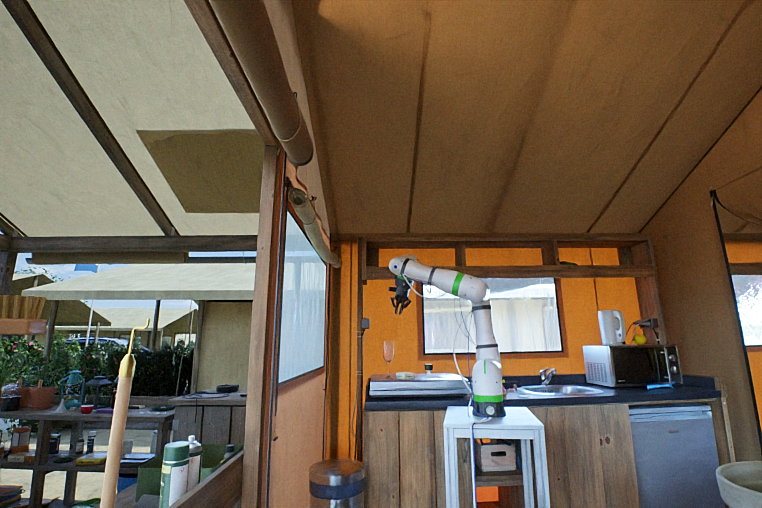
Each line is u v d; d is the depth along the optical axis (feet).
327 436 8.497
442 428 6.448
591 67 6.098
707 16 5.380
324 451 8.156
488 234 9.729
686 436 6.565
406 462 6.306
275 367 4.461
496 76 6.218
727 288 7.215
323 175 8.023
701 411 6.766
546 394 6.982
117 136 7.528
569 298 9.383
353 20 5.461
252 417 4.165
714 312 7.515
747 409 6.731
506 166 7.901
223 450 4.685
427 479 6.249
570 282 9.481
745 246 9.829
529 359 9.005
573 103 6.657
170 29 5.830
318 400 7.705
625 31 5.610
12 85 6.466
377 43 5.745
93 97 6.796
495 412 5.191
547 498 4.517
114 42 5.968
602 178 8.120
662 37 5.672
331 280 9.352
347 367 8.862
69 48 6.034
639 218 9.353
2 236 9.235
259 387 4.243
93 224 9.724
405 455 6.332
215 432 6.956
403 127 7.007
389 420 6.460
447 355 8.986
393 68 6.062
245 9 2.456
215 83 6.633
